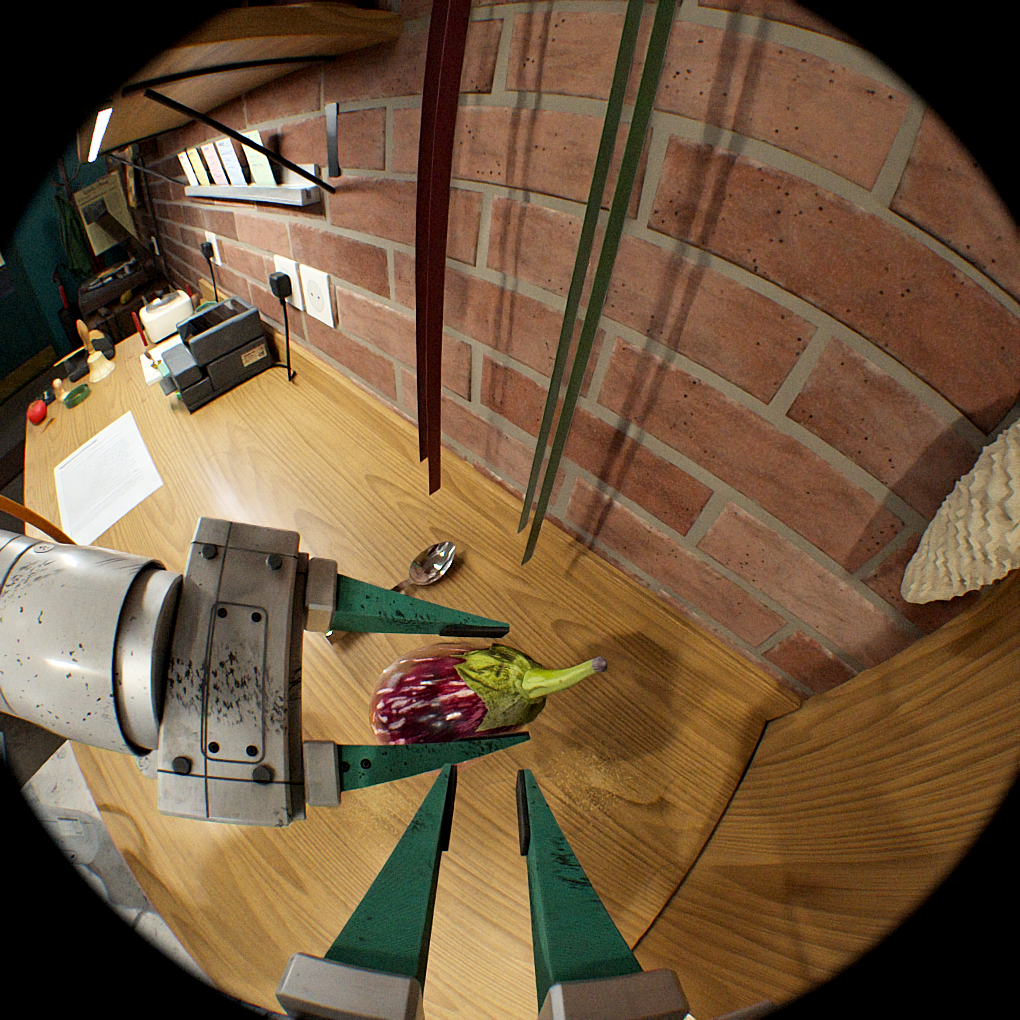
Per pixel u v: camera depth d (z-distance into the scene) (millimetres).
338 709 364
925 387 156
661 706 401
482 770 346
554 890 66
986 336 113
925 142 82
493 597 467
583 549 449
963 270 107
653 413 301
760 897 182
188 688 97
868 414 190
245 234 558
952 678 163
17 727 692
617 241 188
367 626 166
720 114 144
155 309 711
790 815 234
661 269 230
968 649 161
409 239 346
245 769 93
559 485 424
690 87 141
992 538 108
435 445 407
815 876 156
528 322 327
